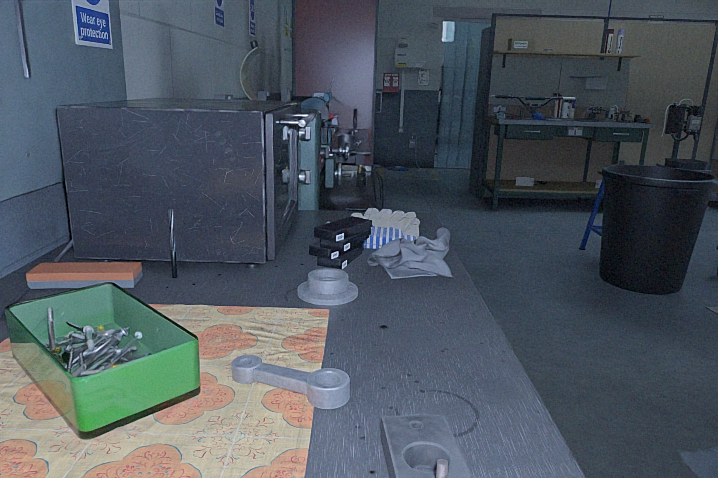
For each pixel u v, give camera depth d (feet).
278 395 1.808
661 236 10.610
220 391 1.821
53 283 2.629
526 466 1.506
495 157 19.679
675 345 8.873
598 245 14.434
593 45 18.606
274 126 2.793
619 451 6.234
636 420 6.829
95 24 3.553
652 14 24.825
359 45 12.646
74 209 2.863
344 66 12.777
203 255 2.926
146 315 2.003
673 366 8.193
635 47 18.610
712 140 19.442
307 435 1.608
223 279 2.848
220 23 7.150
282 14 12.837
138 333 1.944
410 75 25.656
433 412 1.743
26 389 1.798
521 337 9.016
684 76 18.854
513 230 15.704
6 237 2.906
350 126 13.153
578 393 7.403
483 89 19.450
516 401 1.816
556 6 24.773
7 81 2.698
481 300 2.663
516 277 11.845
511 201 19.653
